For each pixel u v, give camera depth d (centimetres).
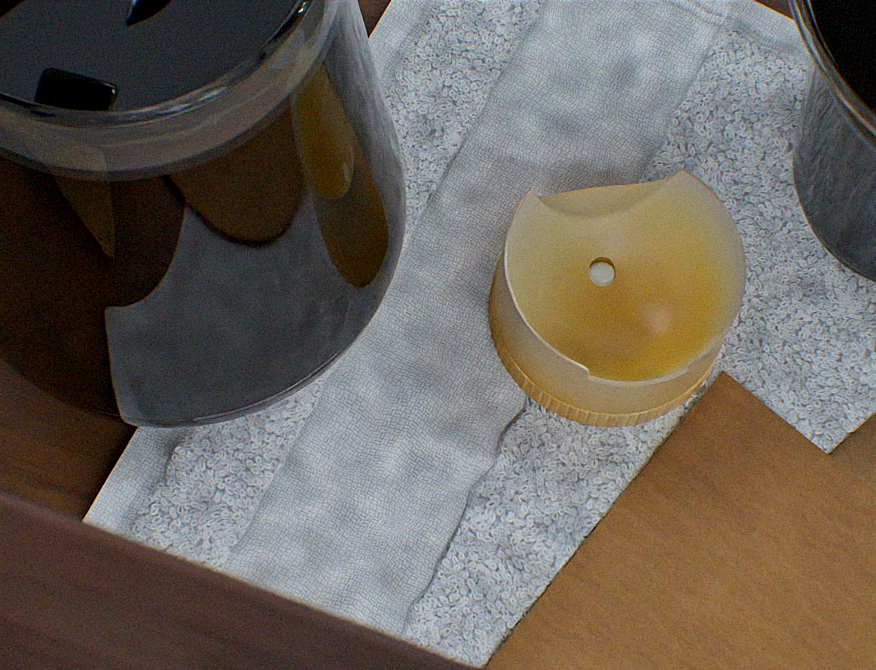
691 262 61.6
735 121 64.7
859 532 60.8
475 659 59.1
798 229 63.8
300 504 60.1
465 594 59.7
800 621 59.9
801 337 62.7
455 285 62.4
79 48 51.0
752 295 63.0
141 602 20.4
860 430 61.8
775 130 64.7
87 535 20.6
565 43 65.1
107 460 60.6
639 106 64.7
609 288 62.2
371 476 60.5
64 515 20.7
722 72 65.2
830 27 54.2
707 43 65.5
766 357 62.5
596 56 65.1
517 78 64.6
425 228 62.9
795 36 65.8
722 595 59.9
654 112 64.6
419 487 60.5
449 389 61.5
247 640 20.3
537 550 60.2
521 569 60.0
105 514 59.6
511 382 61.7
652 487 60.8
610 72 64.9
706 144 64.4
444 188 63.4
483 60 64.7
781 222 63.8
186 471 60.1
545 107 64.4
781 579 60.2
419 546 60.0
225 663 20.3
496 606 59.6
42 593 20.3
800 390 62.2
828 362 62.6
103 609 20.3
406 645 20.5
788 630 59.8
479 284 62.5
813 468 61.2
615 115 64.5
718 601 59.9
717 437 61.2
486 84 64.5
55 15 51.3
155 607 20.4
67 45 51.0
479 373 61.7
